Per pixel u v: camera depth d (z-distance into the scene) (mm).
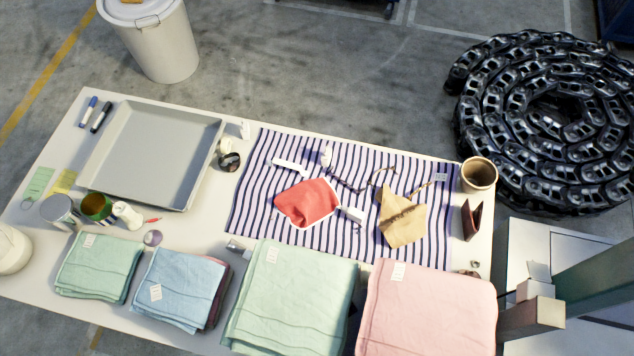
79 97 1487
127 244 1200
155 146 1382
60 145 1391
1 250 1090
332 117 2539
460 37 2854
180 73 2616
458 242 1224
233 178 1328
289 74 2702
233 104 2590
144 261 1202
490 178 1245
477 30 2885
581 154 2137
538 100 2496
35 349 1922
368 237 1230
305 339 956
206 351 1087
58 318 1988
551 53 2534
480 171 1282
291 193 1278
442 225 1246
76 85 2672
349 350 1087
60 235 1240
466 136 2212
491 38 2543
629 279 789
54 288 1165
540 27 2900
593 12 2974
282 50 2802
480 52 2474
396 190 1303
